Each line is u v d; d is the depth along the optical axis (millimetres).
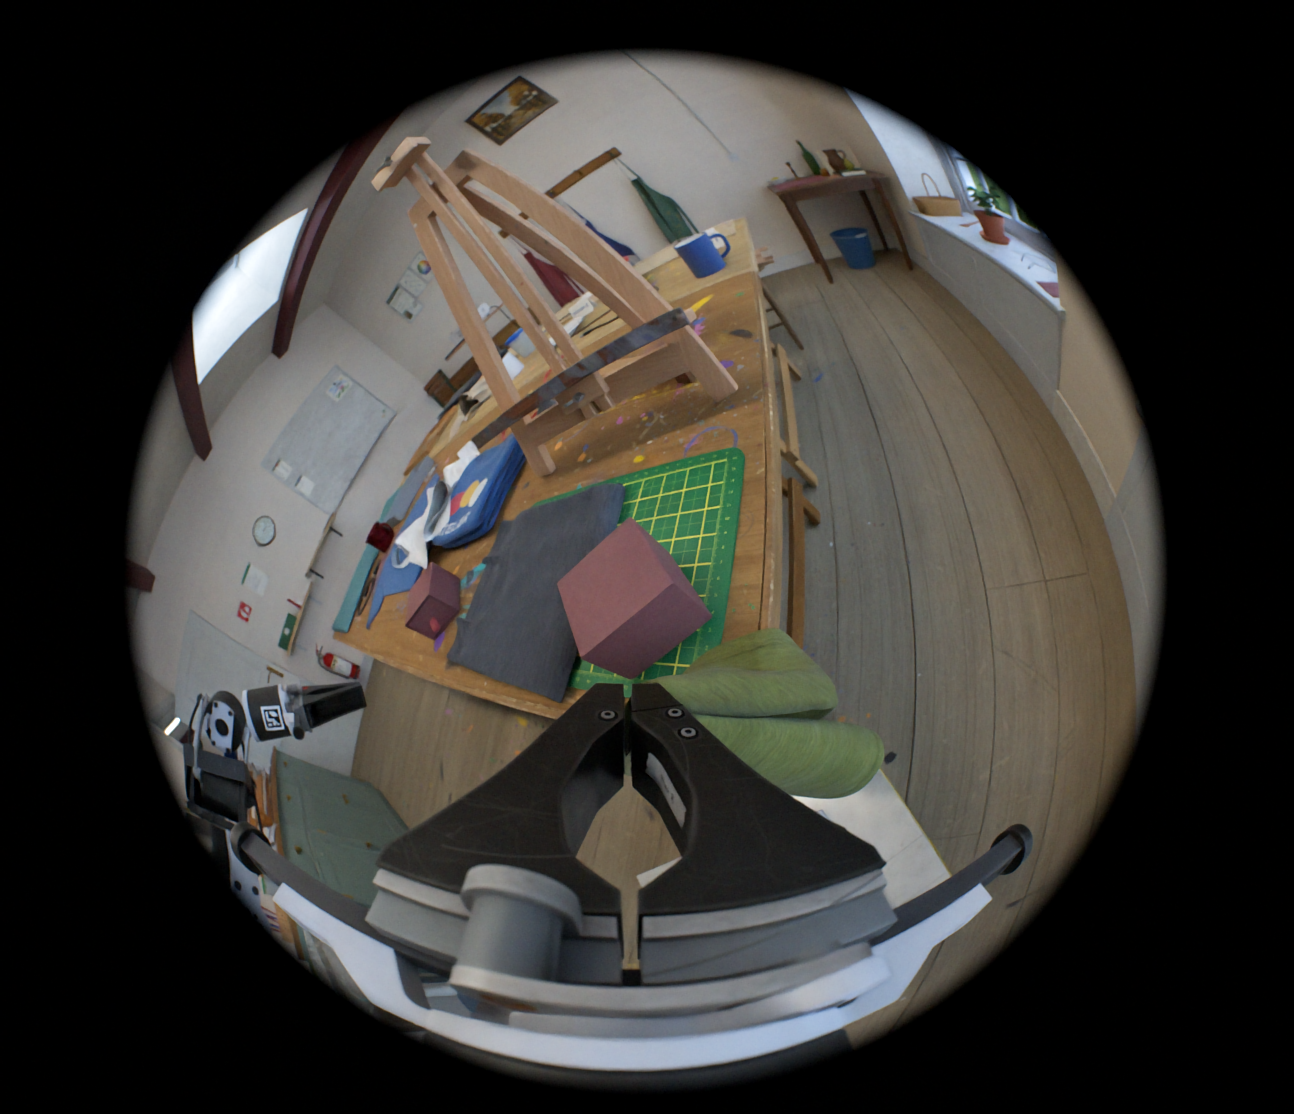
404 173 160
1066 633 448
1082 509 475
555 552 378
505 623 378
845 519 1001
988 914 242
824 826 52
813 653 893
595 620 234
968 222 563
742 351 390
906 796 586
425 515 619
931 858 230
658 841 861
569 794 69
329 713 270
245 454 1807
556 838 52
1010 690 521
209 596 1483
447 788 1464
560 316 1192
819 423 1215
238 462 1744
